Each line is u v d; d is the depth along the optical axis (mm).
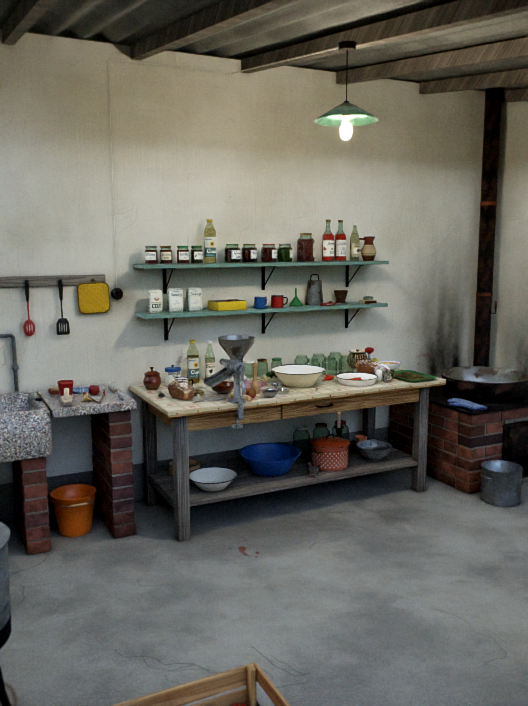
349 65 4539
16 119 3816
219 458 4679
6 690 2554
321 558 3621
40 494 3646
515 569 3490
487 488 4361
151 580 3390
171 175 4255
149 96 4127
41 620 3031
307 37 3649
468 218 5368
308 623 2998
